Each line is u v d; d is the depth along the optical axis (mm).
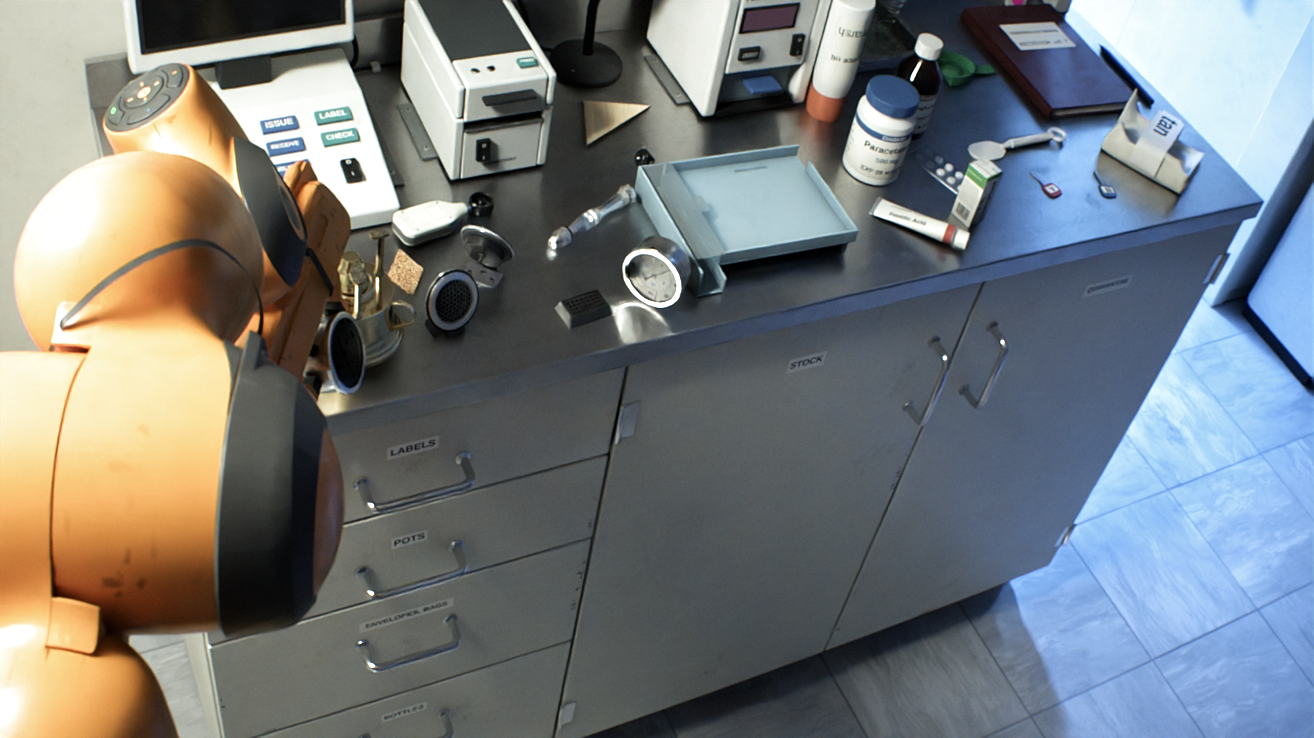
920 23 1885
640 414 1465
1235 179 1779
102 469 488
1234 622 2477
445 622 1573
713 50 1567
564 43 1673
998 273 1573
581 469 1487
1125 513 2615
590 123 1581
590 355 1340
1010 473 1997
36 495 481
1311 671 2428
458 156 1449
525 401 1361
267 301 895
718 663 1993
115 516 487
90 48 1425
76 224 538
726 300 1426
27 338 1656
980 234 1582
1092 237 1622
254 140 1391
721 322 1402
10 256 1560
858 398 1647
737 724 2157
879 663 2282
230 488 499
